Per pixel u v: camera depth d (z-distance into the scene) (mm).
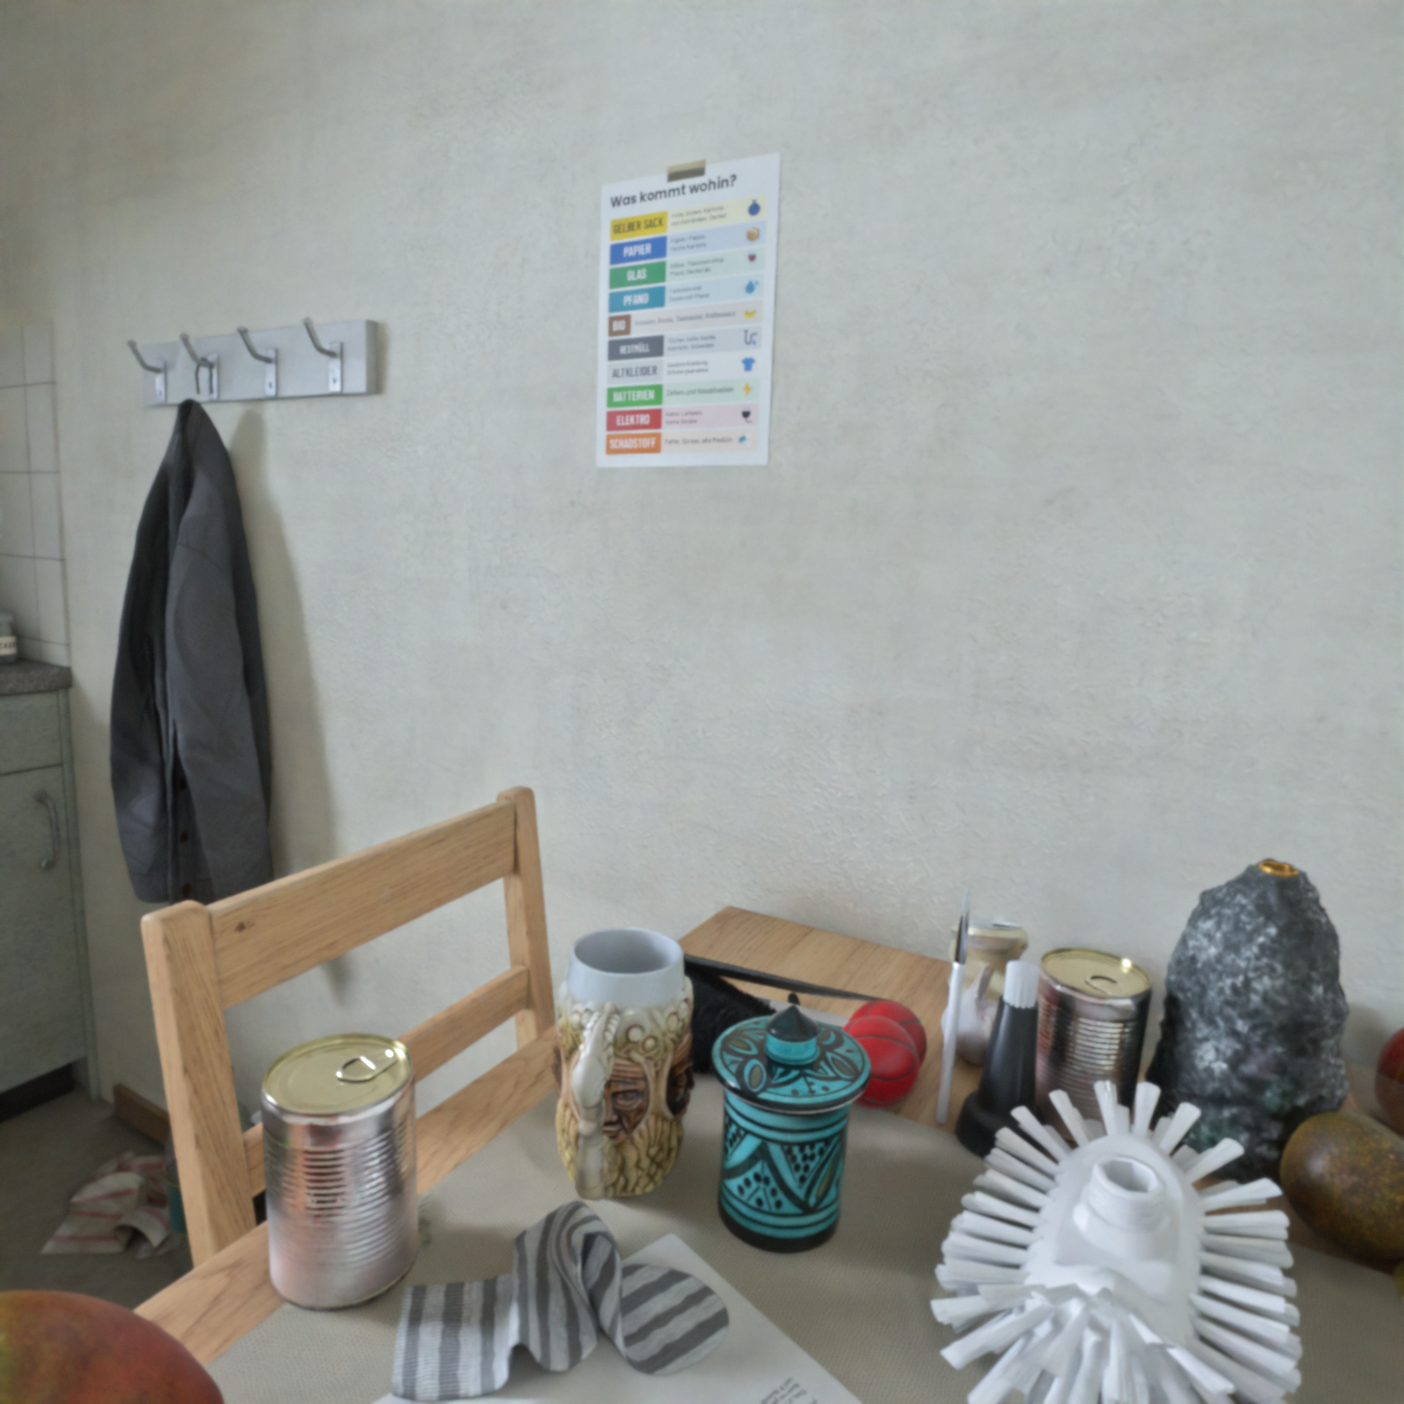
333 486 1227
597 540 1033
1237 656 744
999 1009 593
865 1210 536
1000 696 841
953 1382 422
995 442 814
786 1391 414
